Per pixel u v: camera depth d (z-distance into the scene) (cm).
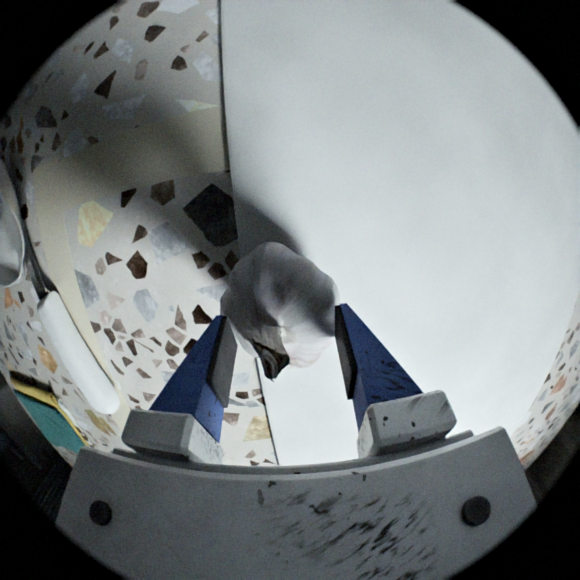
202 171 11.8
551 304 13.5
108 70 9.0
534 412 19.6
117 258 13.7
